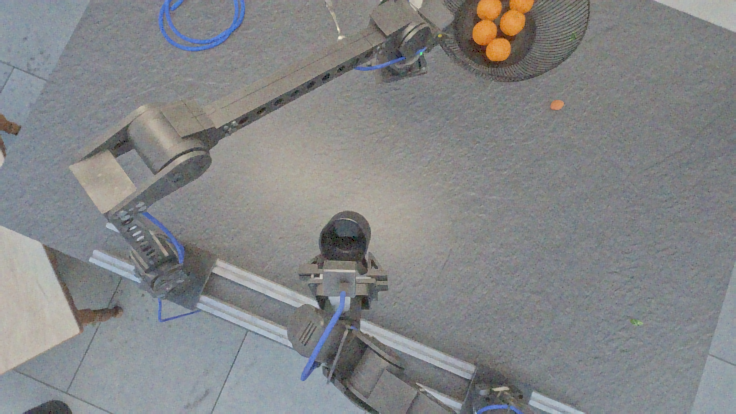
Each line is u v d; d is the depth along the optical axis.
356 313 0.611
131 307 1.750
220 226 0.989
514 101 1.041
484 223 1.002
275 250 0.985
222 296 0.969
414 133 1.026
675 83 1.055
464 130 1.030
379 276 0.656
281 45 1.048
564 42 1.063
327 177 1.009
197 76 1.034
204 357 1.730
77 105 1.020
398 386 0.499
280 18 1.057
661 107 1.047
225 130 0.511
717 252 1.003
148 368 1.721
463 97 1.040
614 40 1.067
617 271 0.993
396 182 1.010
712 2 1.022
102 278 1.762
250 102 0.514
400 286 0.980
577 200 1.013
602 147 1.031
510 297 0.981
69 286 1.756
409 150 1.021
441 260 0.989
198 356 1.730
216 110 0.498
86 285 1.757
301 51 1.047
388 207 1.002
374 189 1.007
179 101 0.479
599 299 0.984
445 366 0.930
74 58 1.034
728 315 1.791
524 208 1.008
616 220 1.009
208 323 1.747
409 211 1.002
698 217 1.013
